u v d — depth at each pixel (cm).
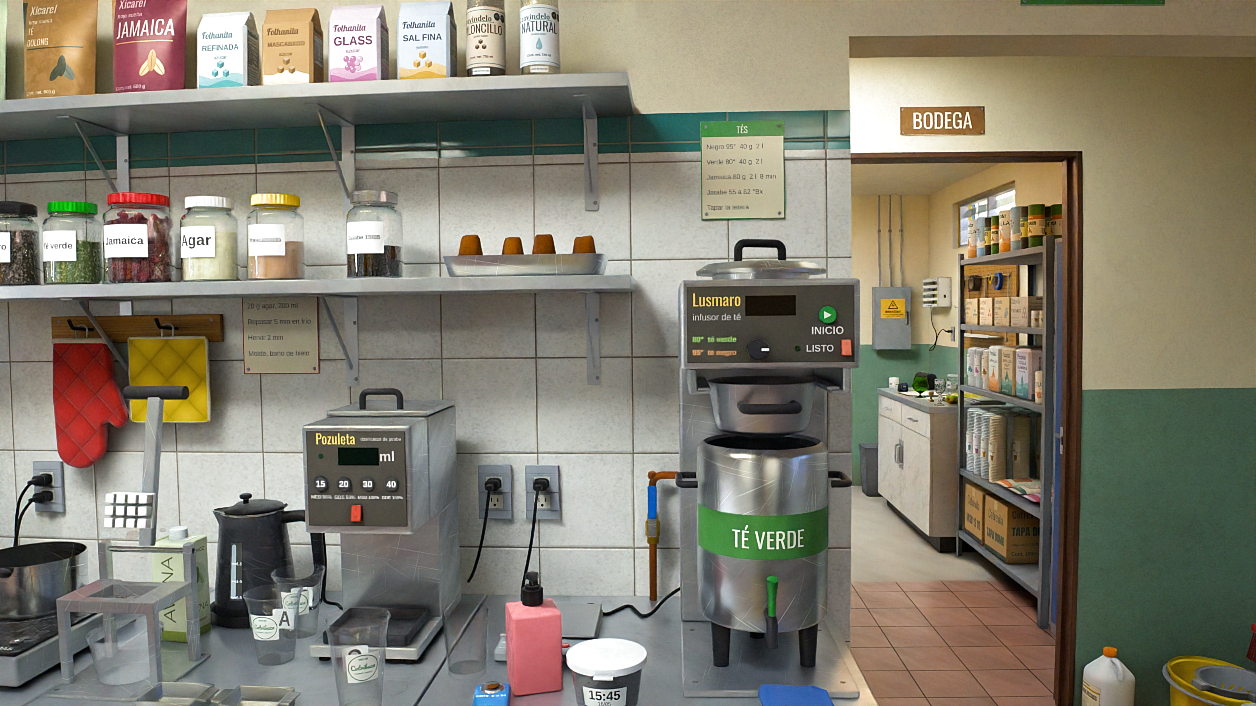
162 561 149.9
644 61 172.7
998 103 294.6
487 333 176.7
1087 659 300.1
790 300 126.2
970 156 295.7
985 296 565.3
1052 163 469.2
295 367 178.8
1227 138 290.3
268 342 178.9
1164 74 290.8
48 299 168.8
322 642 143.6
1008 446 464.5
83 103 155.2
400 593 156.2
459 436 177.8
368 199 158.4
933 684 330.2
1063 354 306.9
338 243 177.8
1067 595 303.0
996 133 295.1
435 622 153.3
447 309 177.0
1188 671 283.9
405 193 176.6
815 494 132.5
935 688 326.6
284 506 165.4
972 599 427.3
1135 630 298.7
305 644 150.2
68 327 180.2
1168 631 298.0
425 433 147.9
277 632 139.9
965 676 336.6
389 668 140.0
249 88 153.2
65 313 181.9
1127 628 298.8
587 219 174.6
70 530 183.8
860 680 133.4
